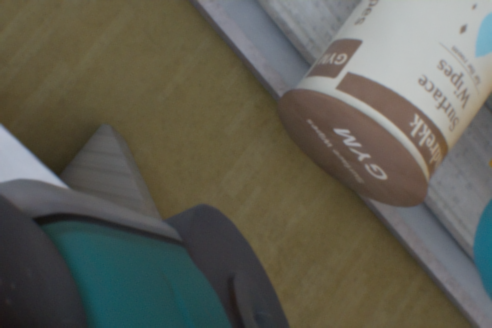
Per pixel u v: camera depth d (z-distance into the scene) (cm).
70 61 77.2
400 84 68.1
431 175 70.8
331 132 71.1
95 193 71.0
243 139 85.8
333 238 91.6
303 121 72.5
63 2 76.6
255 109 86.3
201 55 83.2
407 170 68.6
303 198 89.6
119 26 79.1
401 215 94.6
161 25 81.1
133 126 80.3
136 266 7.6
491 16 70.9
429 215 96.4
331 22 84.5
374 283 94.5
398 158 68.0
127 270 7.3
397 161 68.5
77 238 7.1
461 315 100.5
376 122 66.7
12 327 5.8
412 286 97.0
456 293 98.5
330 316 92.0
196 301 8.2
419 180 68.8
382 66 68.5
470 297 99.5
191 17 82.4
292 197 88.9
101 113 78.8
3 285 5.9
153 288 7.6
